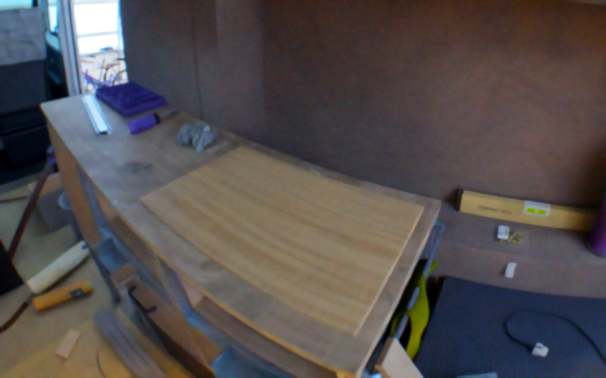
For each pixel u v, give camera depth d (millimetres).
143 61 900
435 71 755
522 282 583
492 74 715
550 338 442
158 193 456
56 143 584
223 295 307
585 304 517
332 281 368
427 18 749
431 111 767
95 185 420
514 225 680
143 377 449
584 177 666
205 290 306
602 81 640
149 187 478
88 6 5601
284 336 272
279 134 927
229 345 382
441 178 776
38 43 1249
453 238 633
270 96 922
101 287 731
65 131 538
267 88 922
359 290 358
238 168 604
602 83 640
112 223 553
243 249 392
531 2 674
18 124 1132
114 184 444
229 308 293
